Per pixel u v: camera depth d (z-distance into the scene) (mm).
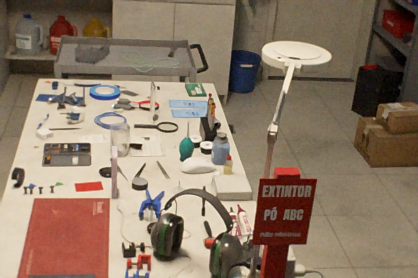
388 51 5319
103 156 2164
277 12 5117
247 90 4963
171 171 2109
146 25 4365
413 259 3168
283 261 1404
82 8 4835
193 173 2105
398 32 4835
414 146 4006
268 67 5227
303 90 5132
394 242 3289
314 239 3255
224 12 4397
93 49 3076
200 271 1650
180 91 2743
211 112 2267
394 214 3536
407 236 3349
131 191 1976
